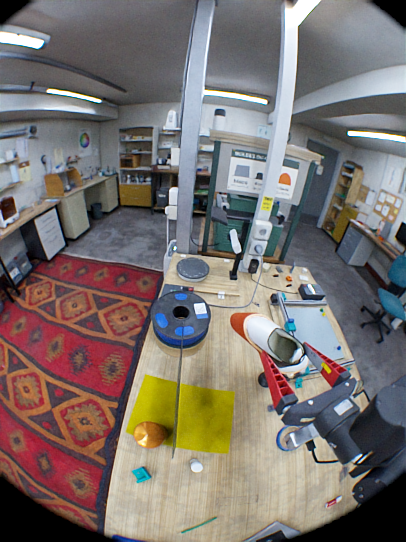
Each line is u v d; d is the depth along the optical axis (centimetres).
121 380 95.4
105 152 327.6
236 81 147.7
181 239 102.4
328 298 182.8
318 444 23.8
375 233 214.9
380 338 117.2
